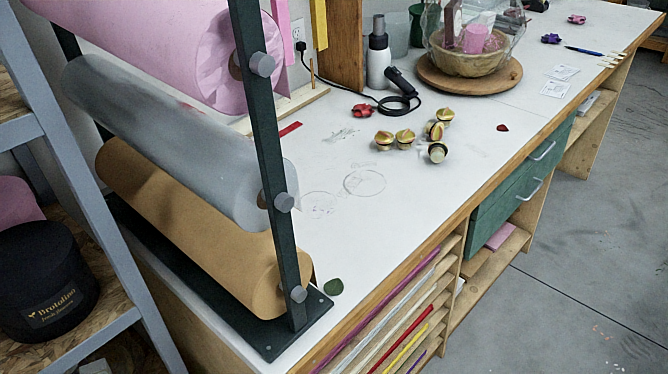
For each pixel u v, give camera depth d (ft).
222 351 3.333
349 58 4.794
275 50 1.841
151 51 1.777
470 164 3.923
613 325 5.950
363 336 3.596
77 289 2.611
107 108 2.666
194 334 3.748
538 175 5.226
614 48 5.484
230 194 2.044
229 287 2.579
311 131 4.421
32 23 3.056
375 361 4.043
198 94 1.693
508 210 4.901
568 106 4.559
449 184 3.738
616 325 5.949
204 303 2.958
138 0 1.834
